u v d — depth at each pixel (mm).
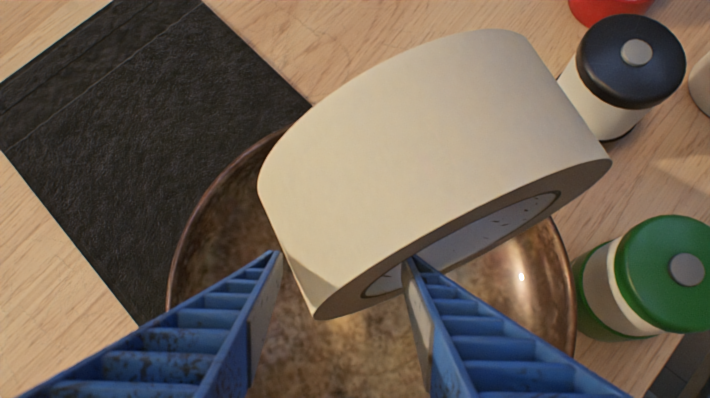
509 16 498
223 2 515
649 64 349
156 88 482
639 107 350
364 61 488
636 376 393
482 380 97
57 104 480
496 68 151
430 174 139
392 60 149
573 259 417
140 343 107
